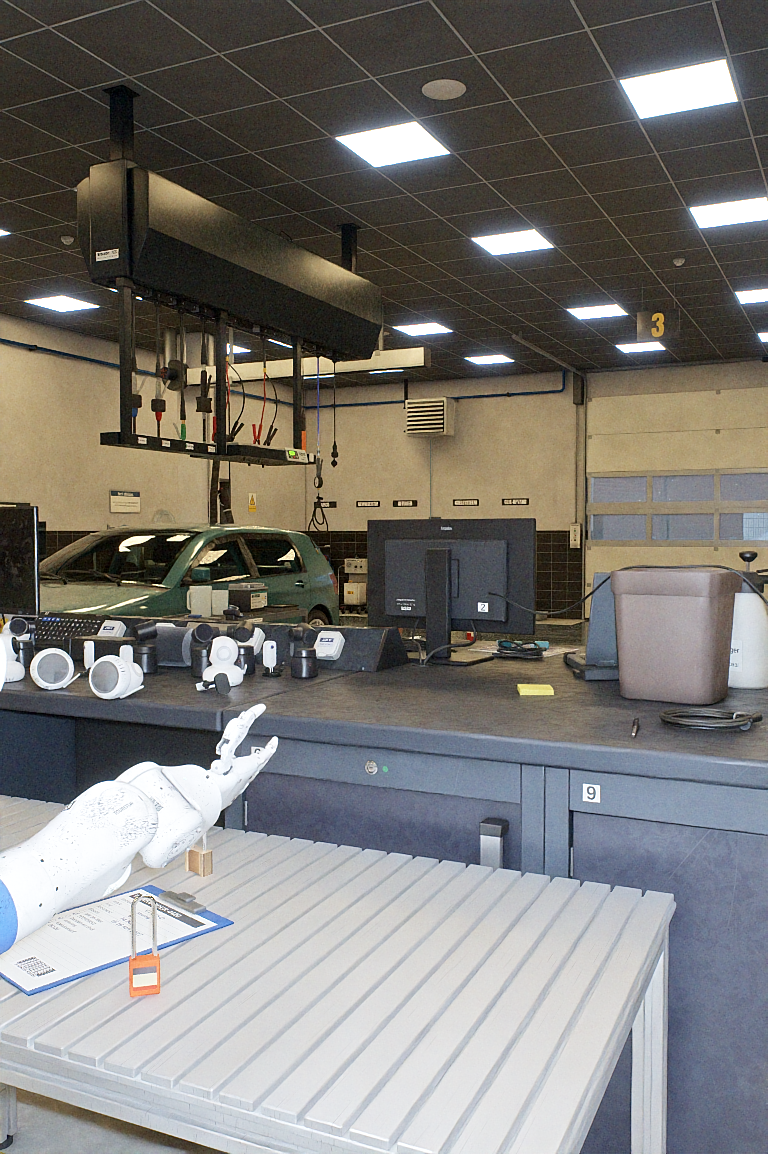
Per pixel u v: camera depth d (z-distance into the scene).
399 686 2.376
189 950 1.392
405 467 16.642
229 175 6.928
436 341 12.996
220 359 6.371
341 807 1.978
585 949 1.394
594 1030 1.167
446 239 8.461
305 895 1.602
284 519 16.899
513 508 15.835
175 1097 1.064
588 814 1.756
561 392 15.418
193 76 5.428
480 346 13.351
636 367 14.898
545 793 1.778
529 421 15.663
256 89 5.588
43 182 7.071
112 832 0.980
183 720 2.113
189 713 2.105
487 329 12.229
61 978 1.297
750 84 5.533
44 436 11.938
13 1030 1.169
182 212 5.728
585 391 15.177
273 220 7.939
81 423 12.496
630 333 12.486
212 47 5.103
